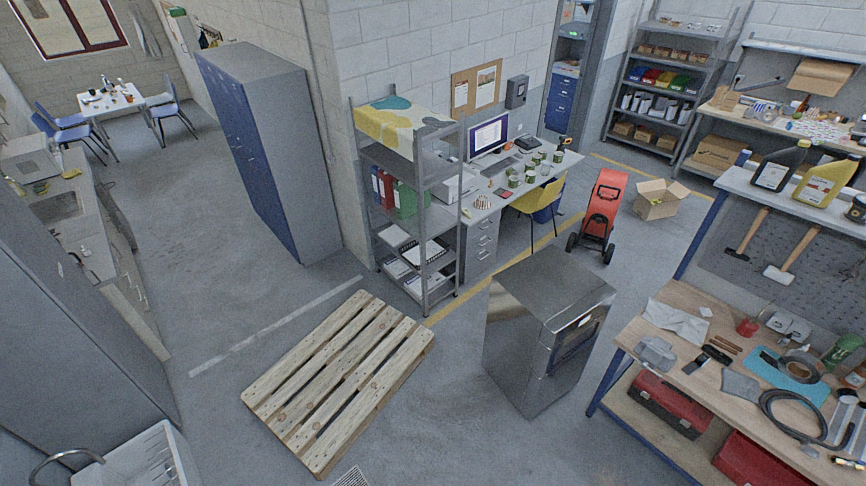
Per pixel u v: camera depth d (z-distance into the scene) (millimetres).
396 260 3544
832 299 1745
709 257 2089
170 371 2947
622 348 1991
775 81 3881
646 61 5019
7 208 1713
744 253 1946
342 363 2778
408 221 2877
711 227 2037
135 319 2704
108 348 2000
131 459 2290
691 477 2082
